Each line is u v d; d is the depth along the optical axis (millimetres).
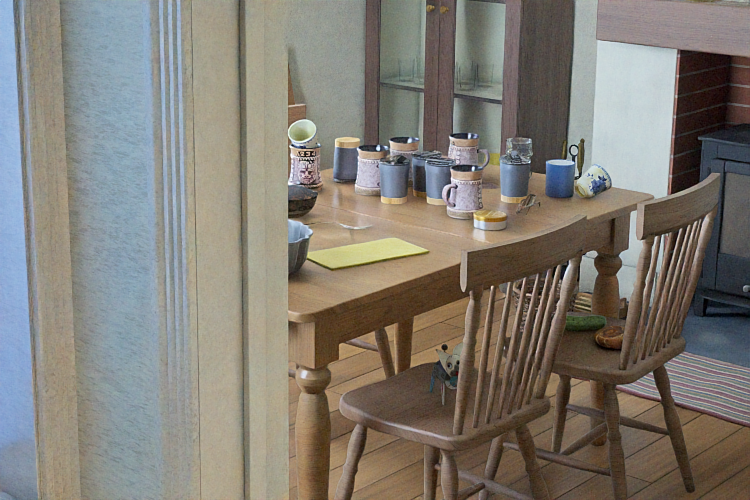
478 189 4024
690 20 5252
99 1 1819
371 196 4257
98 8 1823
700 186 3793
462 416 3353
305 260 3515
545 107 6171
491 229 3914
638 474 4277
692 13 5242
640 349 3950
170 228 1796
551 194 4270
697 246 3967
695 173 5740
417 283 3502
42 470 2013
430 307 3654
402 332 4872
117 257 1895
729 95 5817
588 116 6272
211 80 1763
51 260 1944
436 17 6181
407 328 4869
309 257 3625
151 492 1946
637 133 5653
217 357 1859
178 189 1776
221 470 1903
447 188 4001
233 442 1910
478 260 3198
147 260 1858
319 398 3395
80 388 2000
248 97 1799
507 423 3470
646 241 3640
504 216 3921
